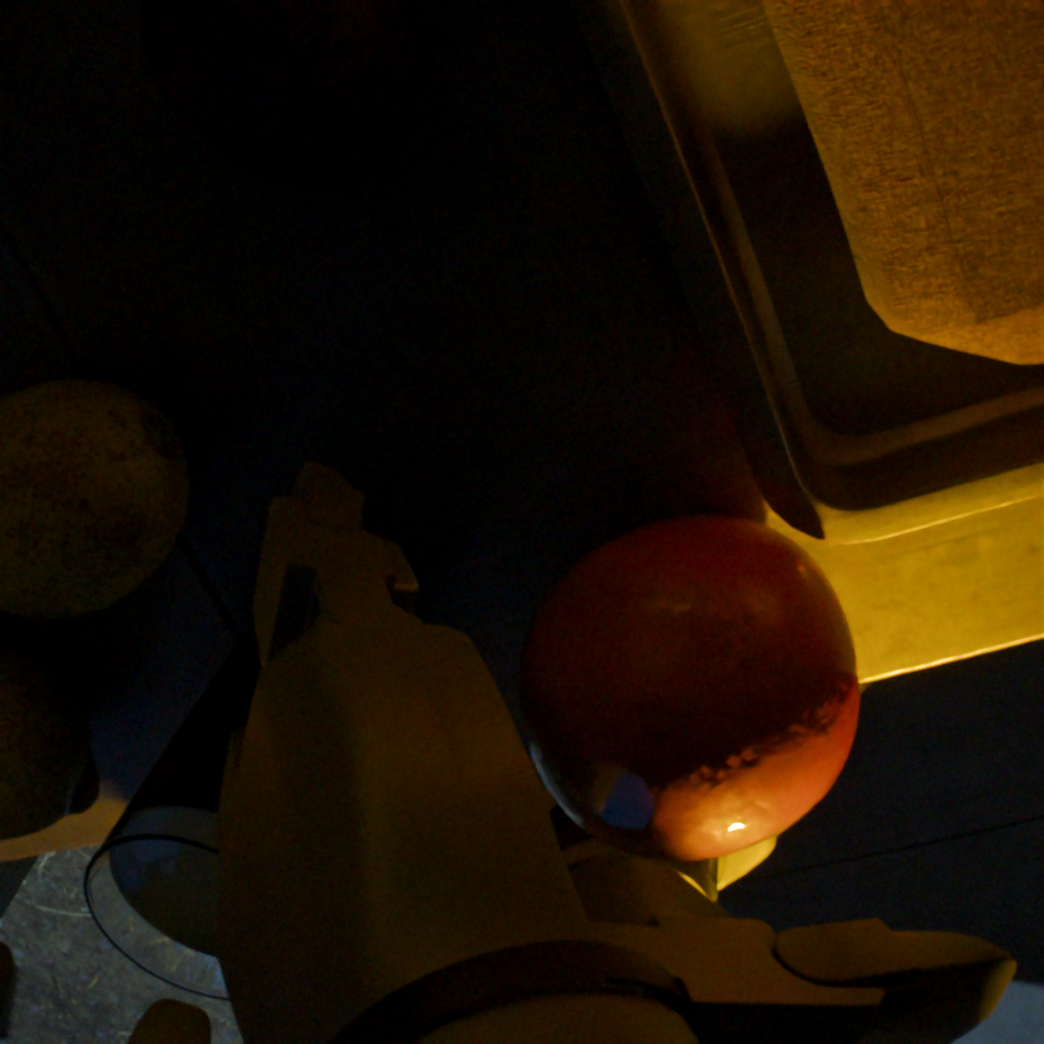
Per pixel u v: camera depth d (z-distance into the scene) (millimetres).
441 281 360
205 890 341
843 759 330
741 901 1681
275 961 180
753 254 336
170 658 455
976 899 1615
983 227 264
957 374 344
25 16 334
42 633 460
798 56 267
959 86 249
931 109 252
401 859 162
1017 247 265
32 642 464
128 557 361
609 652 313
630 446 378
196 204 359
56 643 462
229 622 442
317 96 291
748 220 332
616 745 309
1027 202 259
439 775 173
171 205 360
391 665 192
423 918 157
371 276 363
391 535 410
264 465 403
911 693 1451
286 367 383
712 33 307
